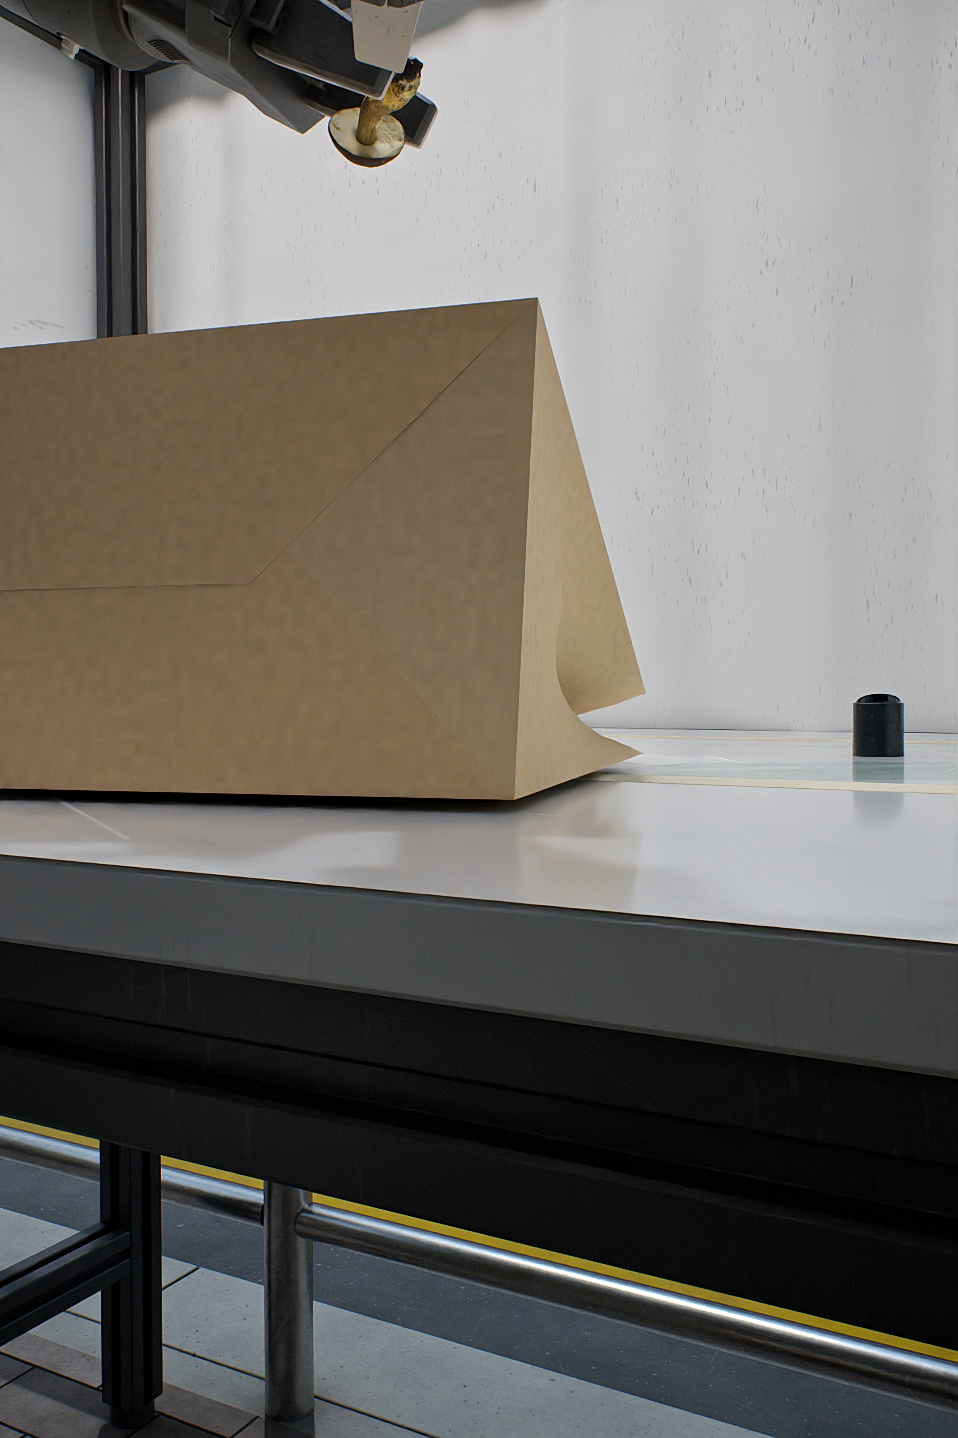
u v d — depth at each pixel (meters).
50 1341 1.569
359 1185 0.265
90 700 0.442
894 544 1.025
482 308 0.427
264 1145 0.278
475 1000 0.238
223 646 0.431
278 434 0.440
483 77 1.204
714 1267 0.226
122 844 0.321
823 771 0.575
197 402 0.452
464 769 0.399
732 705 1.096
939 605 1.011
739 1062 0.223
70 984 0.307
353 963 0.252
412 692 0.408
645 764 0.629
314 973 0.257
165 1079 0.294
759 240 1.073
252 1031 0.279
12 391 0.477
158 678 0.436
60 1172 1.579
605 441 1.154
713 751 0.746
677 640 1.121
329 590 0.424
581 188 1.154
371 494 0.426
